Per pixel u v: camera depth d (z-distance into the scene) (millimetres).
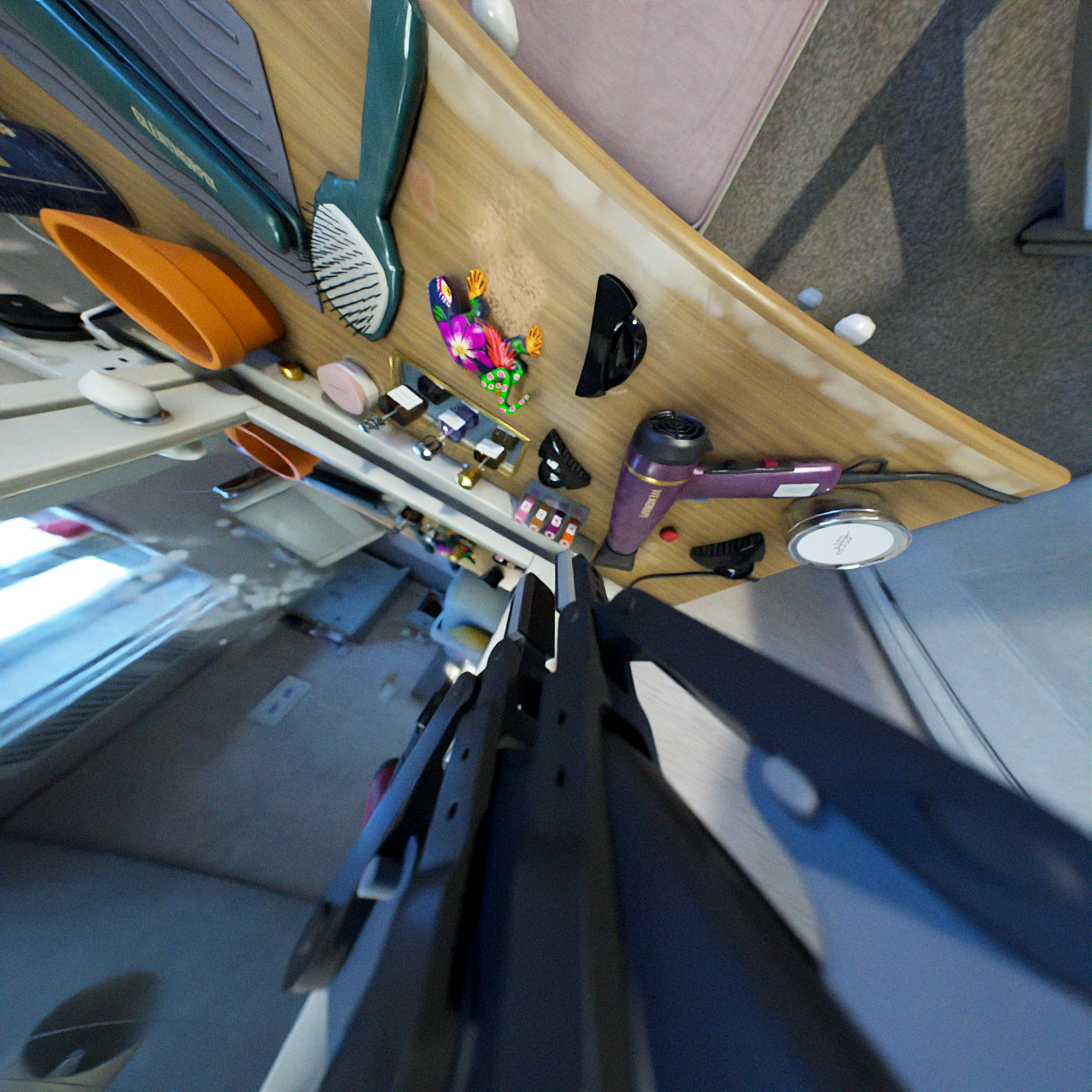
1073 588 721
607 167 199
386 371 380
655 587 535
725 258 212
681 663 51
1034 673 701
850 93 540
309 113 236
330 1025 57
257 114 246
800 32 302
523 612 103
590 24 327
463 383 350
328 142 243
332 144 242
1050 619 720
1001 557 817
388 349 354
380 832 70
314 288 330
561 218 219
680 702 528
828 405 245
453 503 477
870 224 610
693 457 250
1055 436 758
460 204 235
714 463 290
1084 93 451
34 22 239
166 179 310
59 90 297
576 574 104
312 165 257
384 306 302
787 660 709
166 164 300
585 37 332
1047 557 766
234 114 254
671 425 256
